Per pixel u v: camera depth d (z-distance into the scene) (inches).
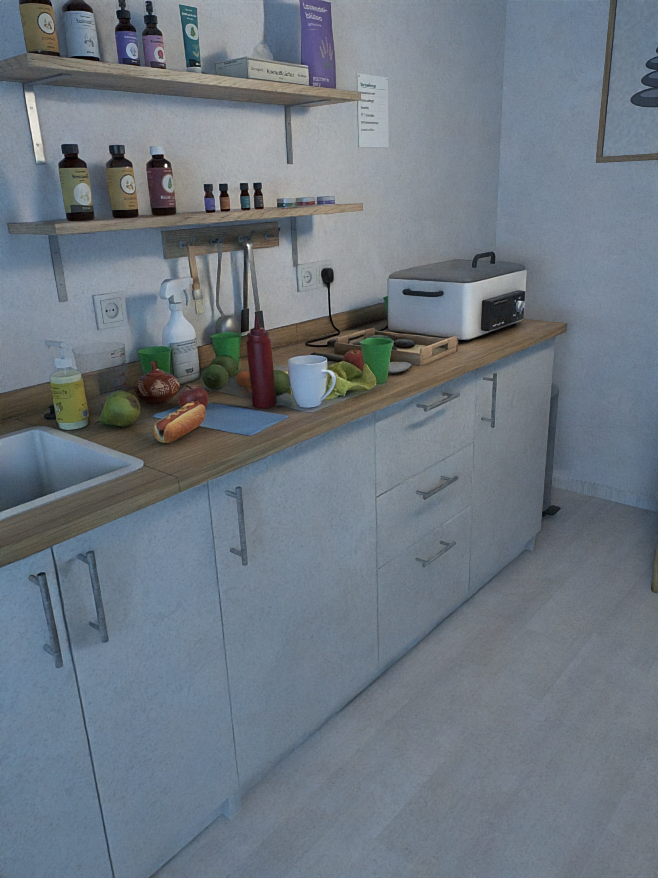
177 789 56.65
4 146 58.58
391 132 96.67
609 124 107.20
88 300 67.01
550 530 114.19
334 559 67.04
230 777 61.48
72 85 60.87
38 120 60.05
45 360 64.90
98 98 63.94
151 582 50.37
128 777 52.36
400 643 80.12
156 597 51.01
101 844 51.63
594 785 66.16
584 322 118.51
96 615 47.29
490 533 92.99
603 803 64.24
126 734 51.39
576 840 60.78
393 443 70.95
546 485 116.96
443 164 107.69
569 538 111.43
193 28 64.21
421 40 97.76
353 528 68.46
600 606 93.52
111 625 48.41
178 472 49.26
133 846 54.15
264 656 61.81
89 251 66.12
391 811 64.21
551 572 102.01
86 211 58.42
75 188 57.51
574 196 113.84
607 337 116.72
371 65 90.95
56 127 61.55
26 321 62.83
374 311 100.46
